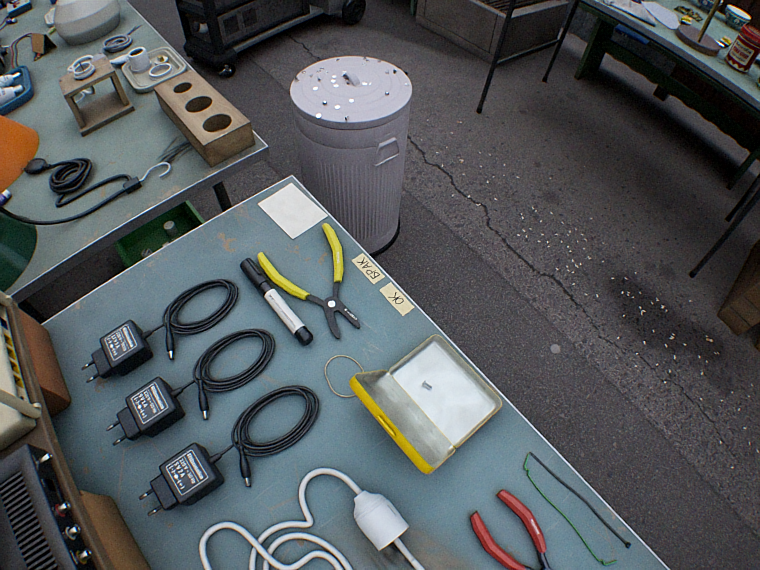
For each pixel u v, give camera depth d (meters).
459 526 0.375
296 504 0.381
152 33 0.860
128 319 0.478
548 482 0.399
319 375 0.455
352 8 2.249
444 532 0.372
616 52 1.974
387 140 1.047
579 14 2.236
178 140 0.641
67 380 0.430
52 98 0.723
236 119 0.602
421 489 0.394
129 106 0.680
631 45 2.095
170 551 0.345
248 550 0.354
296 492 0.387
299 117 1.019
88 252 0.532
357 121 0.961
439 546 0.364
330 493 0.389
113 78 0.629
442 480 0.400
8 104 0.689
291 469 0.400
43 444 0.314
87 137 0.649
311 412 0.433
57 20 0.788
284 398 0.439
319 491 0.389
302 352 0.469
